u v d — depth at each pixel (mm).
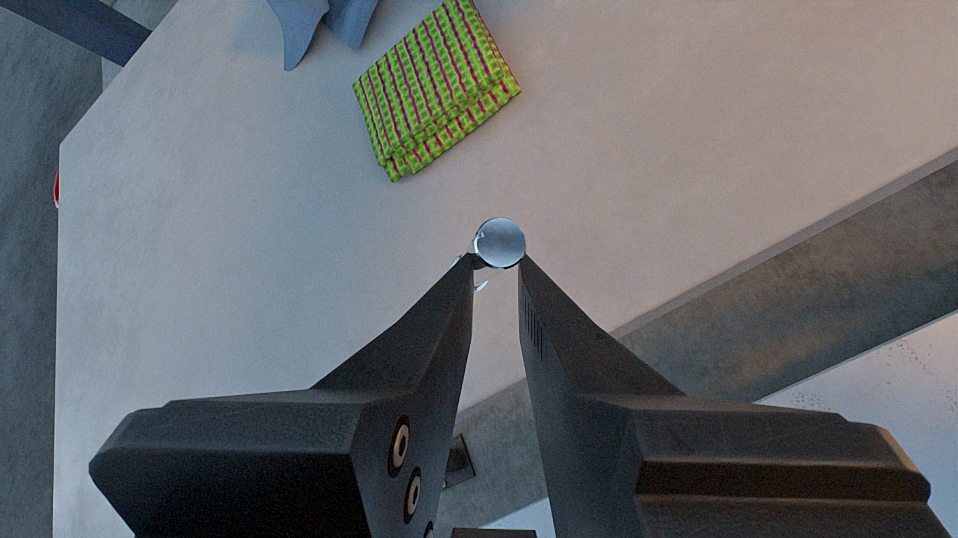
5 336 2813
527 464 1091
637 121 327
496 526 347
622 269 310
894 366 257
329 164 481
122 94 783
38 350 2542
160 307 582
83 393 632
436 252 389
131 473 51
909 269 829
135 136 723
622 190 322
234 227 540
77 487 588
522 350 117
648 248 305
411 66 421
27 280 2831
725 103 300
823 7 284
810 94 278
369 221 435
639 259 306
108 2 3101
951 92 245
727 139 295
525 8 398
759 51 297
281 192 511
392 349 84
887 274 843
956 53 248
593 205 330
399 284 401
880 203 870
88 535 553
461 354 109
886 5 268
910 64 257
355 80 489
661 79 325
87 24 1549
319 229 467
